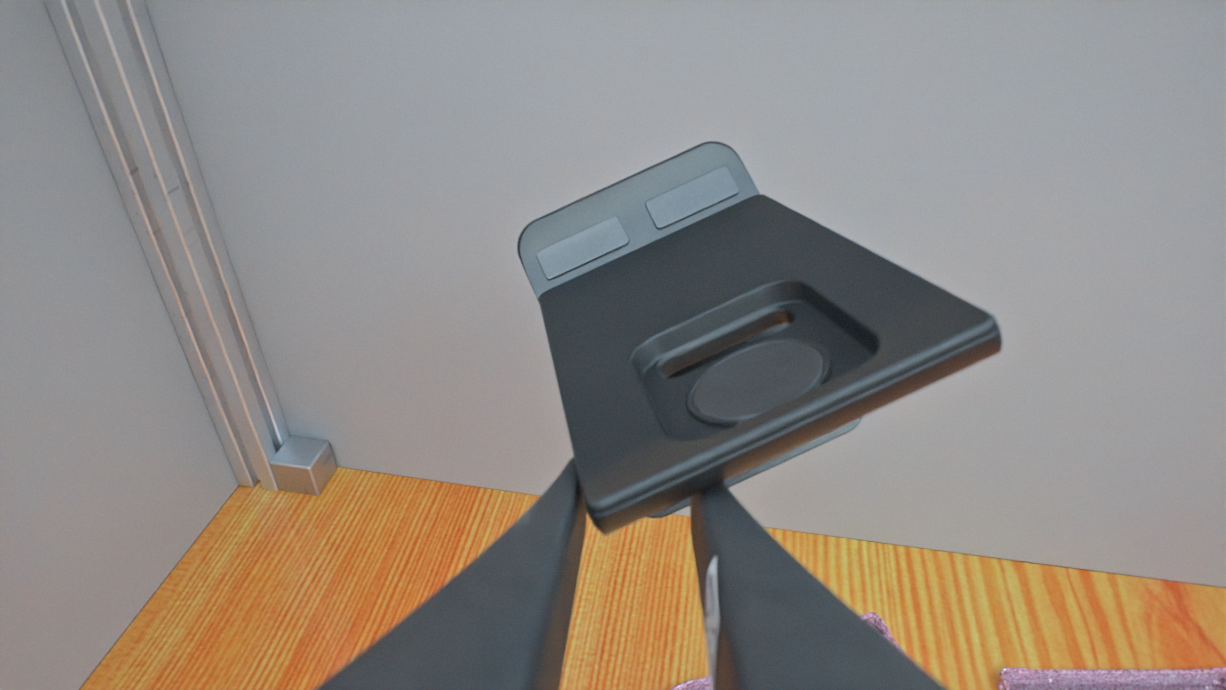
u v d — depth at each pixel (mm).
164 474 623
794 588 109
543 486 693
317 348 653
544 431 655
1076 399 535
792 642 95
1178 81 412
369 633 591
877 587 615
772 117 468
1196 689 536
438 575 634
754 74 456
